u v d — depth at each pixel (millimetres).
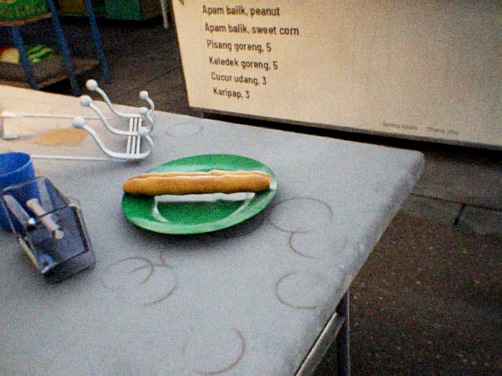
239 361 477
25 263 646
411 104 2194
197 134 945
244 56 2511
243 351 487
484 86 2018
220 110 2754
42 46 3409
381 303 1559
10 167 729
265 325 512
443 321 1480
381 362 1375
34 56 3348
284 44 2368
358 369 1362
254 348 489
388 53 2142
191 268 602
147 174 732
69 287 596
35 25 5834
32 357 510
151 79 3764
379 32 2121
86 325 539
